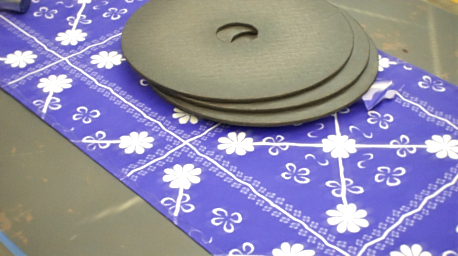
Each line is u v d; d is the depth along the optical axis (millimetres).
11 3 463
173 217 333
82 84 411
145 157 364
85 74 418
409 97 397
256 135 376
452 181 349
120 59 430
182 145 371
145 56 408
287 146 370
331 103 382
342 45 415
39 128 384
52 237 325
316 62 402
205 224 329
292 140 373
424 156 363
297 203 339
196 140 374
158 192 345
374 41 444
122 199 343
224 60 404
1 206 340
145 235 326
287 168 357
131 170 357
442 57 430
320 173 354
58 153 368
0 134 380
